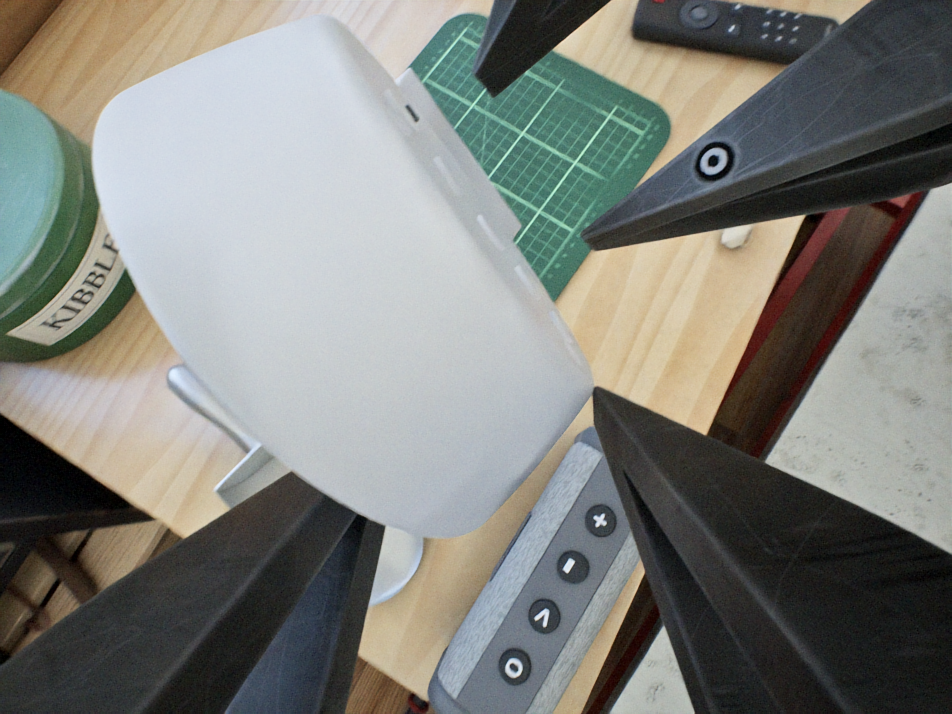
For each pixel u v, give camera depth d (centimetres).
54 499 39.3
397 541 33.6
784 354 93.4
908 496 42.3
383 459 7.0
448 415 7.2
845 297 94.9
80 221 34.3
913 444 43.2
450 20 43.3
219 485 31.9
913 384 44.4
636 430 8.0
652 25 40.1
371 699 85.6
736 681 6.6
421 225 6.5
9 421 48.1
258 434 6.4
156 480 36.3
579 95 40.5
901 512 42.1
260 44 7.5
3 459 41.0
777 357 93.3
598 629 25.8
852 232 97.7
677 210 8.7
